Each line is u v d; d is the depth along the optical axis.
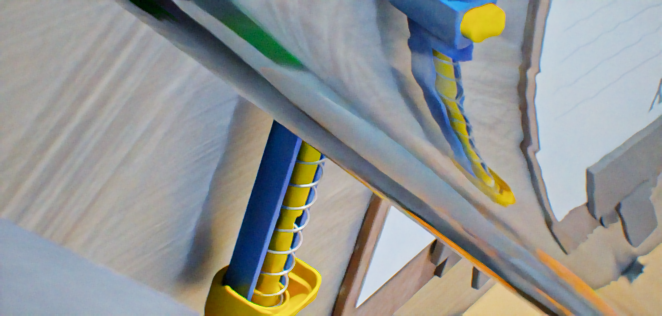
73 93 0.340
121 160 0.374
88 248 0.383
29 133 0.334
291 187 0.427
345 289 0.557
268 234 0.427
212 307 0.443
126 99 0.361
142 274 0.416
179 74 0.377
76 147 0.353
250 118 0.423
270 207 0.423
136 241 0.403
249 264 0.433
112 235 0.390
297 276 0.455
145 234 0.405
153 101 0.373
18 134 0.330
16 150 0.333
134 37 0.350
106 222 0.384
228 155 0.423
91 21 0.332
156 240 0.412
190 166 0.407
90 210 0.374
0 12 0.303
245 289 0.436
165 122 0.383
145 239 0.407
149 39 0.356
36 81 0.326
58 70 0.331
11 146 0.330
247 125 0.424
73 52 0.332
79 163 0.358
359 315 0.579
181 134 0.394
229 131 0.416
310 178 0.426
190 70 0.380
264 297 0.443
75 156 0.355
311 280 0.453
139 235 0.403
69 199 0.362
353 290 0.558
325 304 0.554
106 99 0.354
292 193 0.428
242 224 0.435
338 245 0.534
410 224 0.570
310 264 0.521
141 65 0.359
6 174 0.334
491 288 0.742
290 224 0.434
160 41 0.361
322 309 0.554
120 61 0.350
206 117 0.401
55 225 0.363
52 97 0.334
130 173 0.381
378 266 0.564
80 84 0.341
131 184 0.385
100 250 0.388
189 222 0.424
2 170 0.332
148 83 0.366
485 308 0.728
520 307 0.735
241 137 0.424
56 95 0.335
